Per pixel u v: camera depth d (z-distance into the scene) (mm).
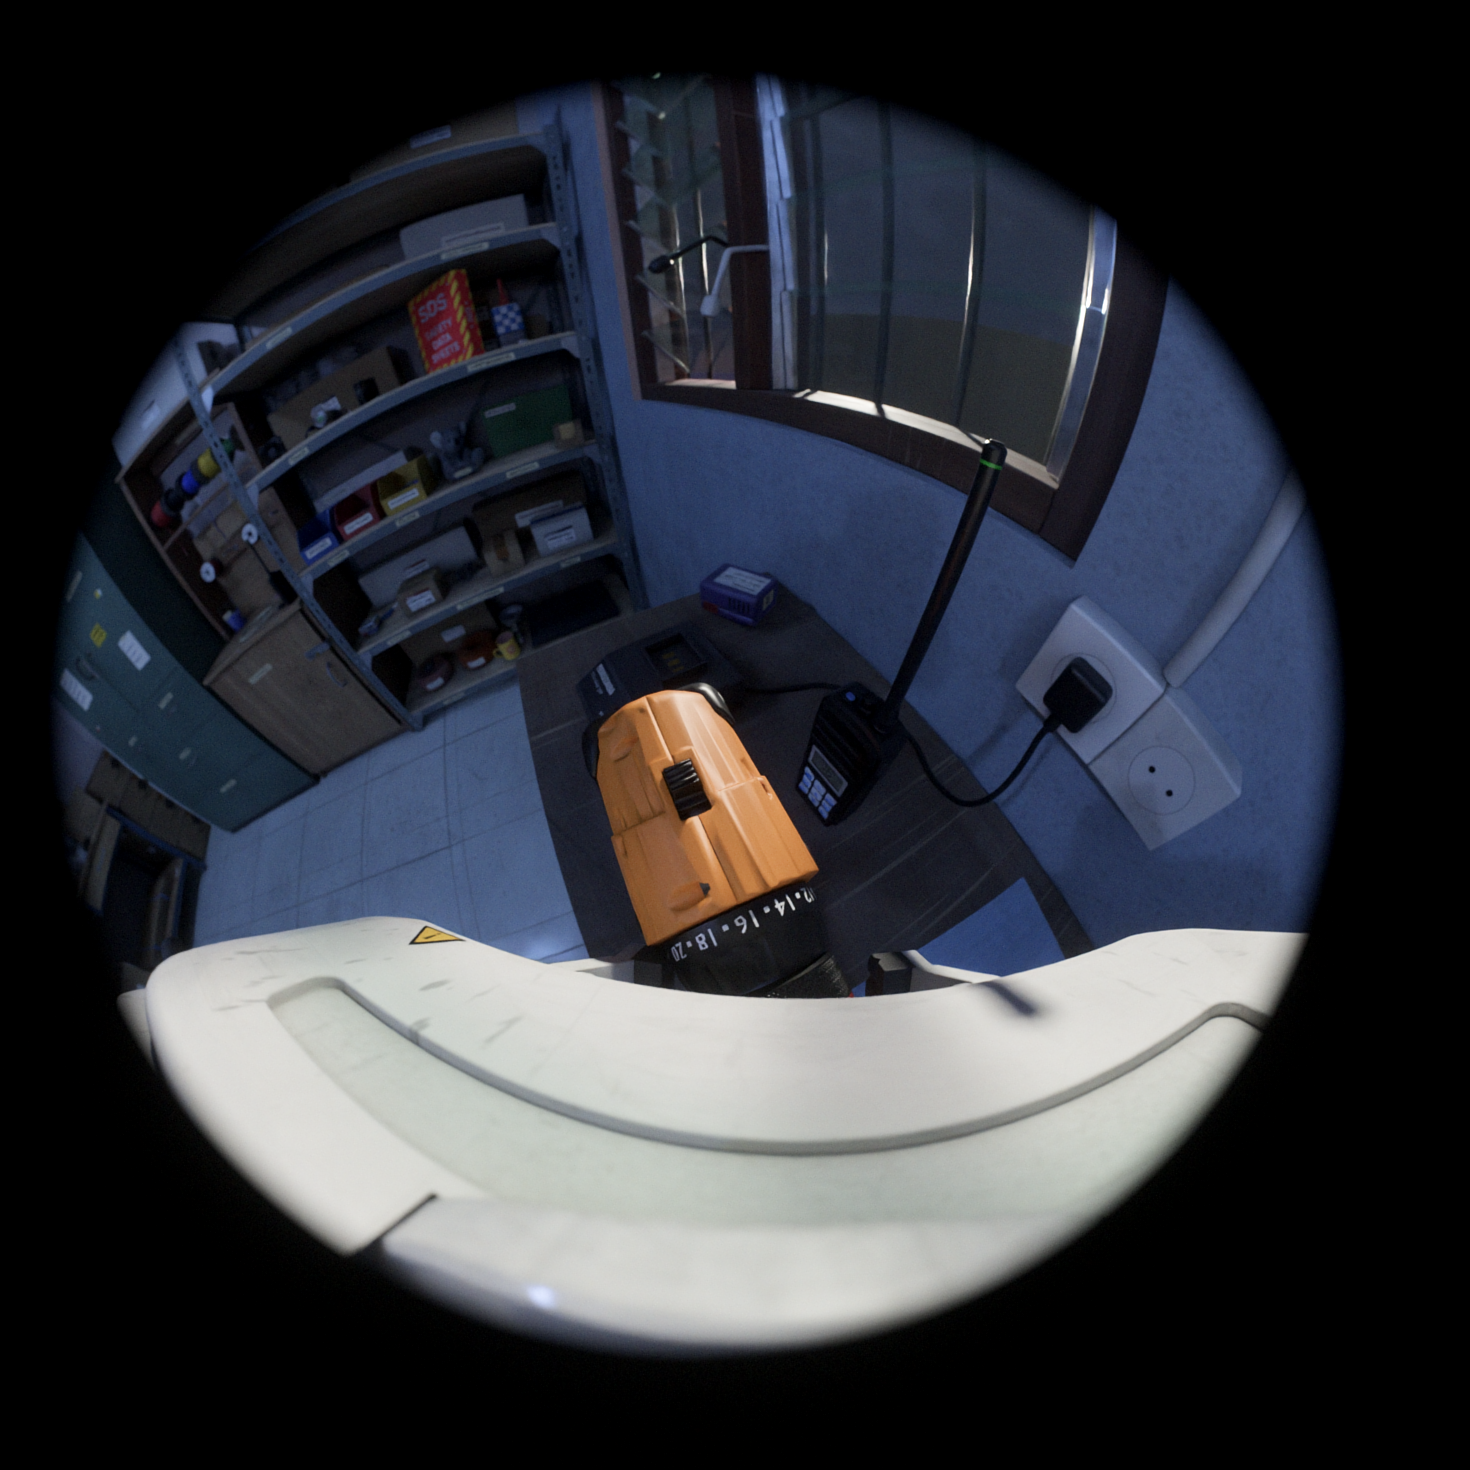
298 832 1163
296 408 534
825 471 369
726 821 100
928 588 318
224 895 886
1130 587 135
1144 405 67
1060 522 178
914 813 316
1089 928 210
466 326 575
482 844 1152
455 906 1011
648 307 555
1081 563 164
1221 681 84
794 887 97
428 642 1491
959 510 244
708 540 761
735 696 380
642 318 574
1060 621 176
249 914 862
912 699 403
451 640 1554
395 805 1256
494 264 537
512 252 496
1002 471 203
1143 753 135
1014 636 246
